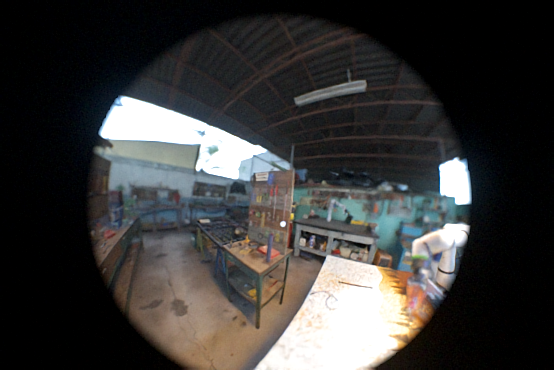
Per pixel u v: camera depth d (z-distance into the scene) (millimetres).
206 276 1379
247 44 916
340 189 3314
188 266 1464
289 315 942
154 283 826
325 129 3855
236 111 3101
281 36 790
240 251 940
